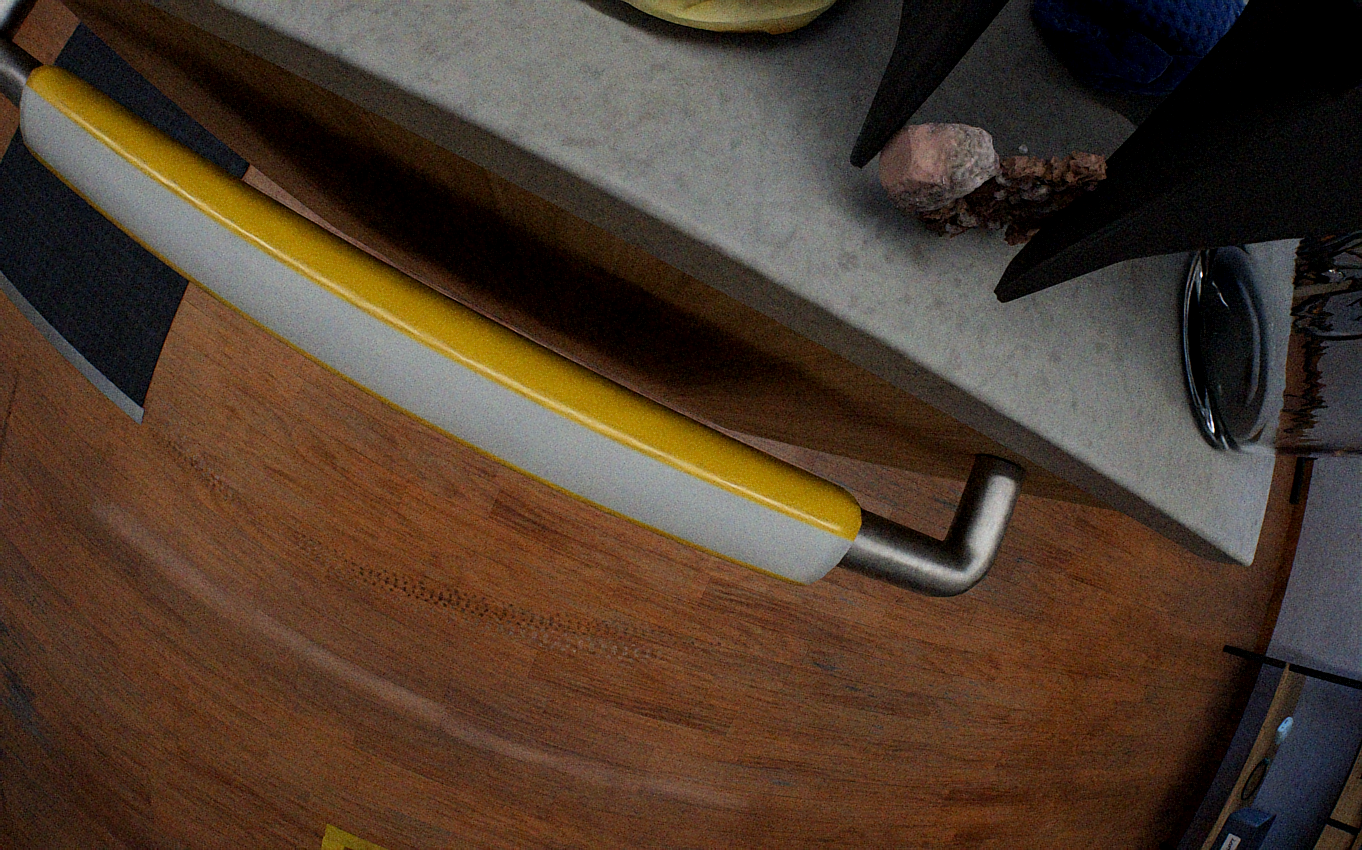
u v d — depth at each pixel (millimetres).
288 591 715
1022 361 129
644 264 178
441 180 182
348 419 788
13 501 448
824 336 133
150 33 134
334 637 736
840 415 296
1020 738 1201
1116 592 1340
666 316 243
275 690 674
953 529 228
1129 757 1375
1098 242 79
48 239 527
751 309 176
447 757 776
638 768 893
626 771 885
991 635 1176
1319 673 1164
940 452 275
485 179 160
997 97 134
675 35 106
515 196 164
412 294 151
